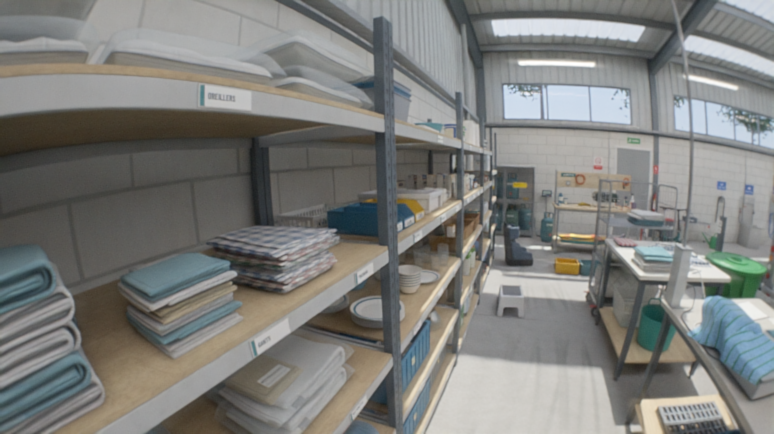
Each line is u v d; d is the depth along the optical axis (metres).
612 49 5.100
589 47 5.310
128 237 0.694
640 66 5.196
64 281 0.488
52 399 0.154
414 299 1.509
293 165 1.412
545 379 2.047
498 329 2.864
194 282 0.407
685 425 0.993
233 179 1.084
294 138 1.051
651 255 1.684
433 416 1.805
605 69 5.588
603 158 6.032
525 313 3.135
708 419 0.942
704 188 5.038
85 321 0.399
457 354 2.364
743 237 4.473
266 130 0.947
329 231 0.968
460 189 2.050
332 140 1.585
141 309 0.378
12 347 0.126
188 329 0.387
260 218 1.169
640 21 3.774
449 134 2.112
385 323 1.039
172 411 0.304
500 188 6.763
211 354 0.385
